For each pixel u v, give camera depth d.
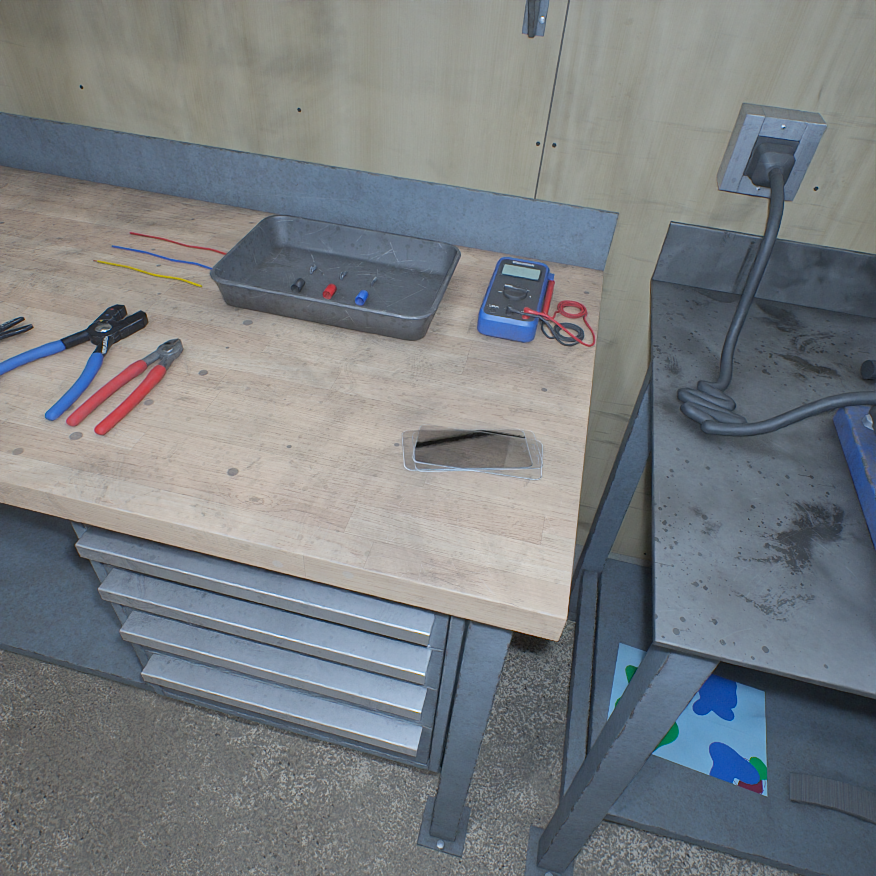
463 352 0.896
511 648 1.562
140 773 1.306
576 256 1.088
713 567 0.654
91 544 0.763
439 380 0.847
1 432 0.726
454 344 0.908
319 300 0.877
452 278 1.042
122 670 1.264
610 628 1.403
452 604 0.628
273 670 0.866
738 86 0.903
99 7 1.036
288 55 1.016
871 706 1.312
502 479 0.724
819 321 1.020
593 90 0.948
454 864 1.227
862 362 0.943
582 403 0.832
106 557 0.762
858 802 1.128
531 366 0.883
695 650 0.585
